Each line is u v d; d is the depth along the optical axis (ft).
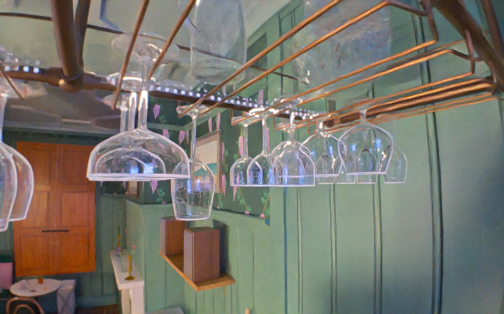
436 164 2.042
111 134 13.607
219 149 5.482
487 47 1.021
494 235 1.633
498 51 1.423
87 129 12.906
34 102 8.546
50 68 1.343
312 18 0.699
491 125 1.694
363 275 2.558
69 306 10.871
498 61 1.145
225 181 5.328
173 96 1.752
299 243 3.392
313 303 3.110
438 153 2.056
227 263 5.092
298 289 3.358
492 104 1.687
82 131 12.820
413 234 2.164
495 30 1.425
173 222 6.458
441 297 1.933
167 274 7.049
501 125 1.635
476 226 1.748
